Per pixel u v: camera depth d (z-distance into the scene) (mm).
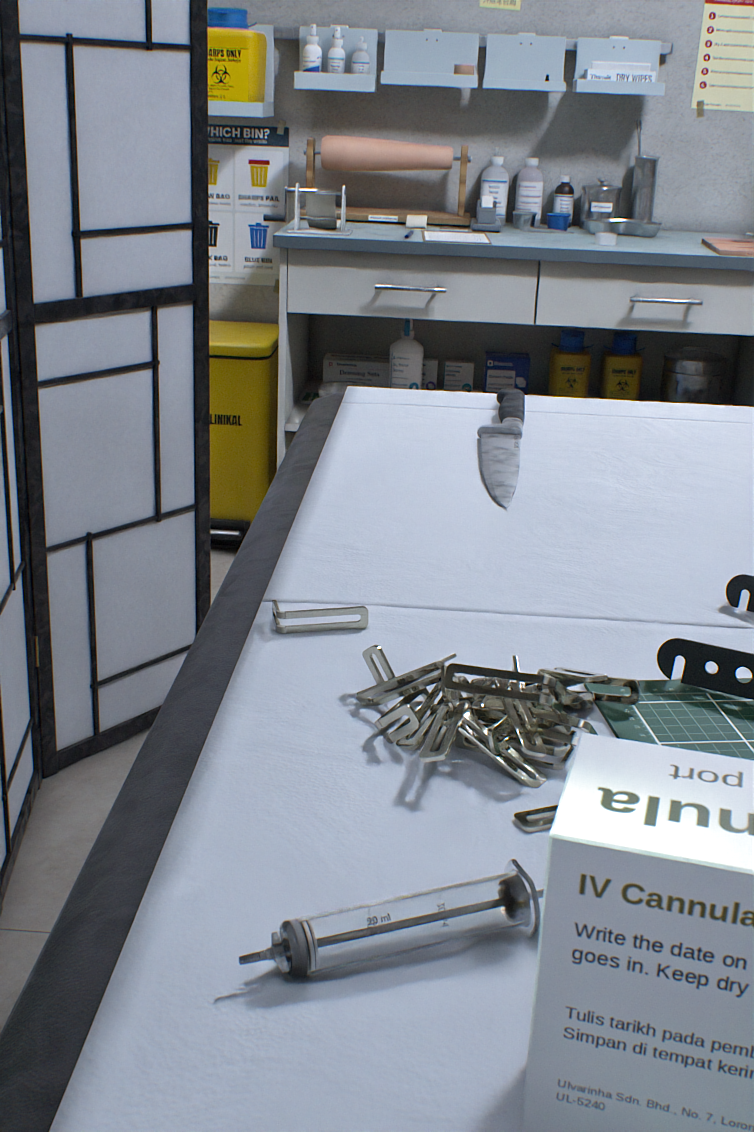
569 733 717
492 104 3442
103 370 2240
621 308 3091
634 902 389
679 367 3457
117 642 2434
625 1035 405
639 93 3227
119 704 2478
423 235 3138
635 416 1455
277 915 564
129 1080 469
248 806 648
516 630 869
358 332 3660
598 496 1163
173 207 2280
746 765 435
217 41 3196
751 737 731
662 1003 398
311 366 3701
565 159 3478
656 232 3324
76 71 2056
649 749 442
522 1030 501
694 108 3414
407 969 532
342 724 732
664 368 3516
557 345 3637
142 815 652
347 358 3583
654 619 897
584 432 1378
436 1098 465
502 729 685
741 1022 393
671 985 395
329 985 521
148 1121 451
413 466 1230
